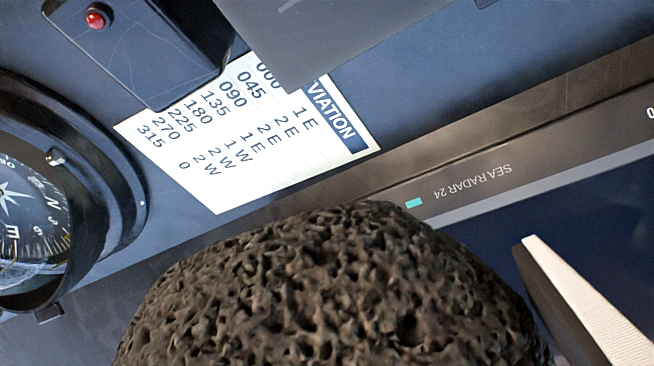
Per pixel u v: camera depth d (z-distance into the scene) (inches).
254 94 12.34
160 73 9.63
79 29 9.04
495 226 12.06
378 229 2.89
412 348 2.56
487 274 3.09
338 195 14.39
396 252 2.80
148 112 12.97
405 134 13.07
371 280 2.68
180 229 16.64
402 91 12.09
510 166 11.57
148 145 13.83
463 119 12.58
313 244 2.83
